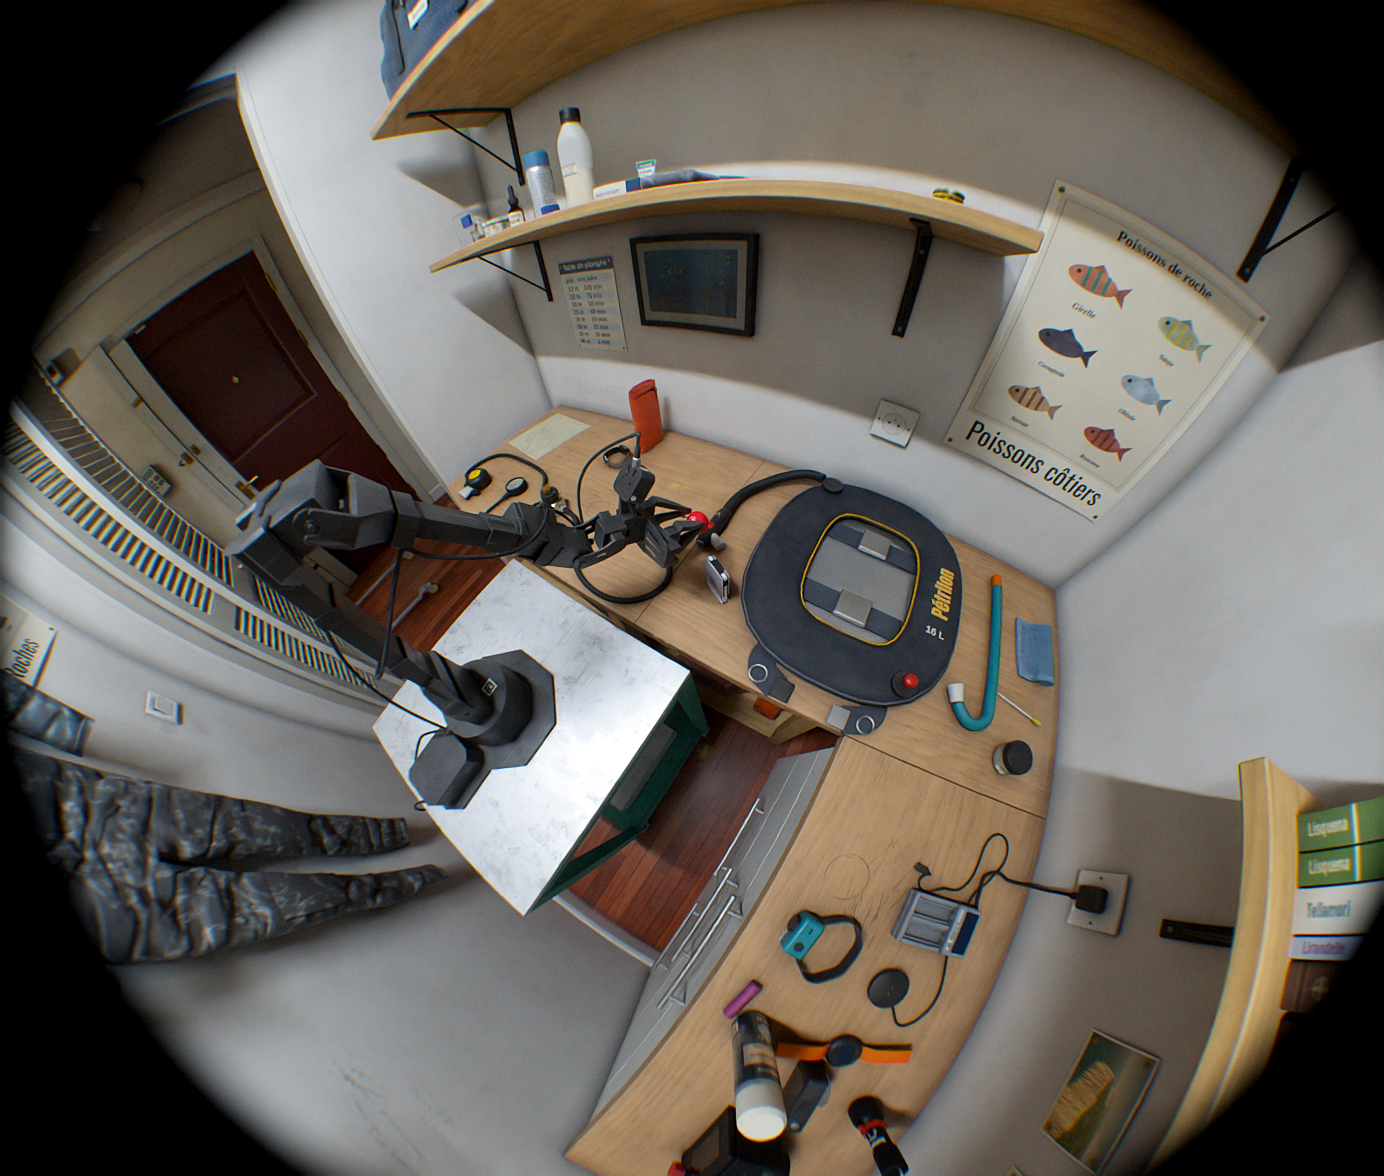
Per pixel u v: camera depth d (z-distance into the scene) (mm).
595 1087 208
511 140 314
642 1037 303
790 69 157
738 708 1238
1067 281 235
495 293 677
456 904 508
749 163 310
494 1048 203
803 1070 172
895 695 478
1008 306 317
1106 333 247
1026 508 547
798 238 395
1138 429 299
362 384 1219
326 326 854
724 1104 149
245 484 785
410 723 431
